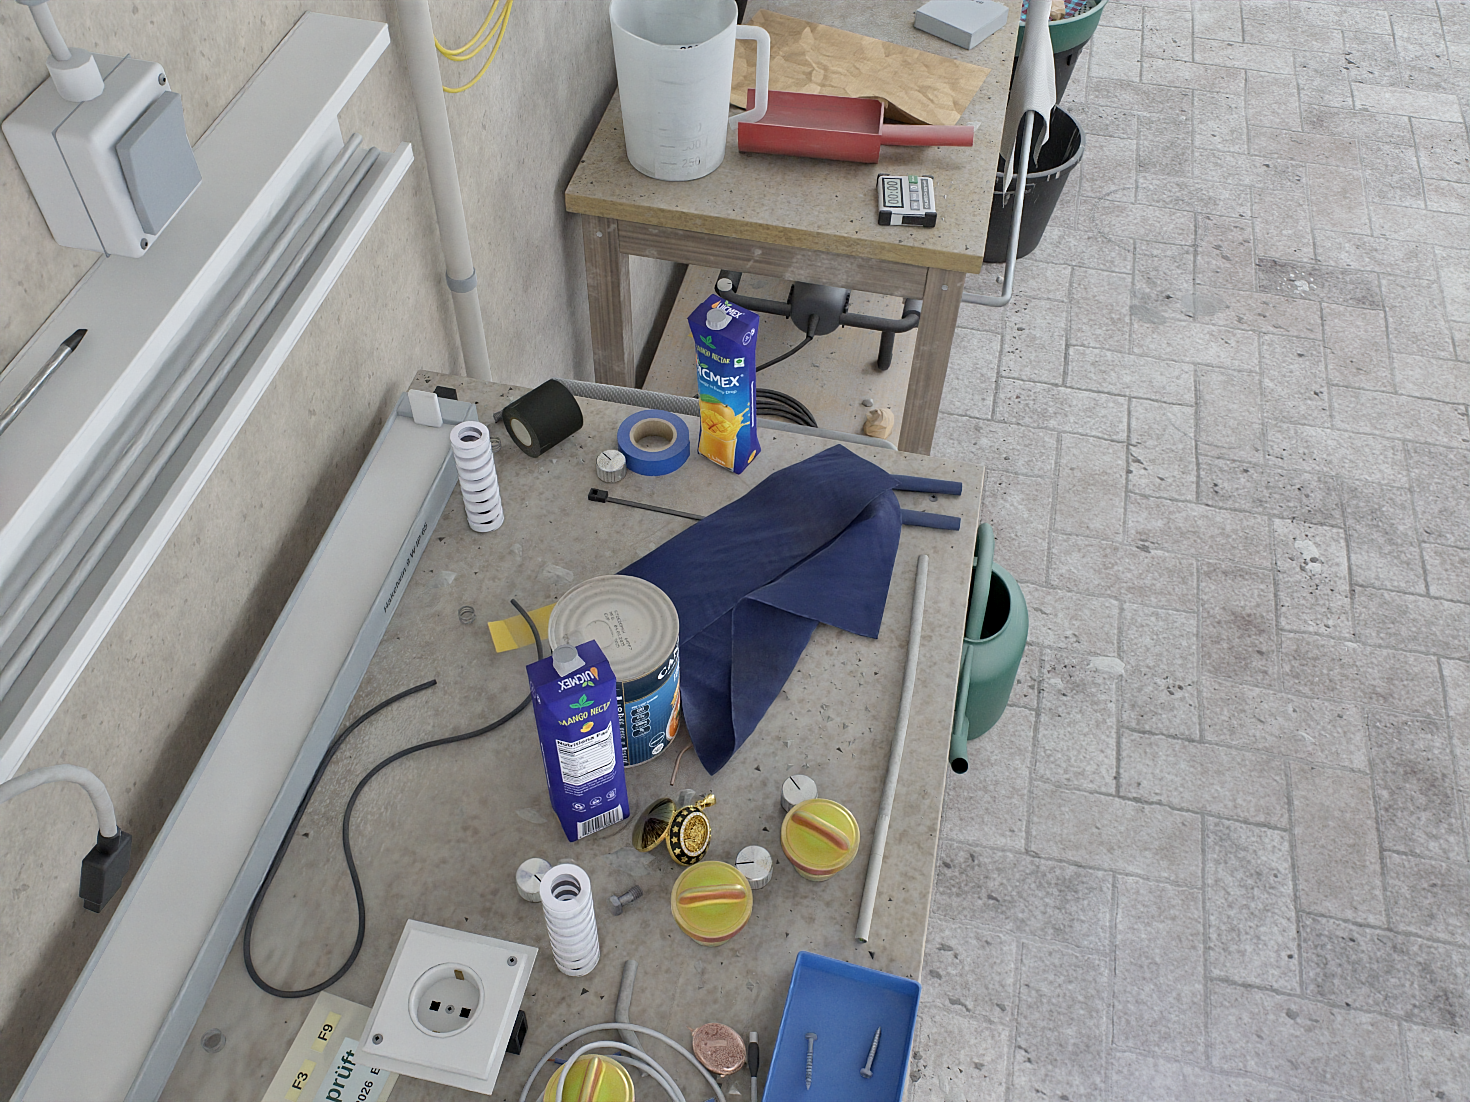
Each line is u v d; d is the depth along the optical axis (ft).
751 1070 2.593
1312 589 7.056
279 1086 2.582
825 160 5.252
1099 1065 5.424
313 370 3.386
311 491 3.499
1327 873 6.001
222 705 3.229
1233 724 6.497
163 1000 2.589
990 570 6.015
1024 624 6.149
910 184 5.037
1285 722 6.513
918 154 5.293
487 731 3.093
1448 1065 5.468
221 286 2.861
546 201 5.066
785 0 6.037
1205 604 6.973
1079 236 8.982
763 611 3.335
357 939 2.758
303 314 2.860
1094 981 5.648
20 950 2.606
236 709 3.011
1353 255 8.913
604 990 2.719
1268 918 5.854
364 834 2.931
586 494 3.596
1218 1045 5.490
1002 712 6.455
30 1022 2.685
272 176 2.629
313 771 2.999
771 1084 2.600
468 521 3.491
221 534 3.075
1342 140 9.787
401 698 3.161
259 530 3.254
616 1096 2.448
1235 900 5.904
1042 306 8.502
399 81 3.590
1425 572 7.151
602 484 3.621
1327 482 7.562
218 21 2.702
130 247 2.286
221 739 2.965
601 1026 2.640
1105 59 10.445
